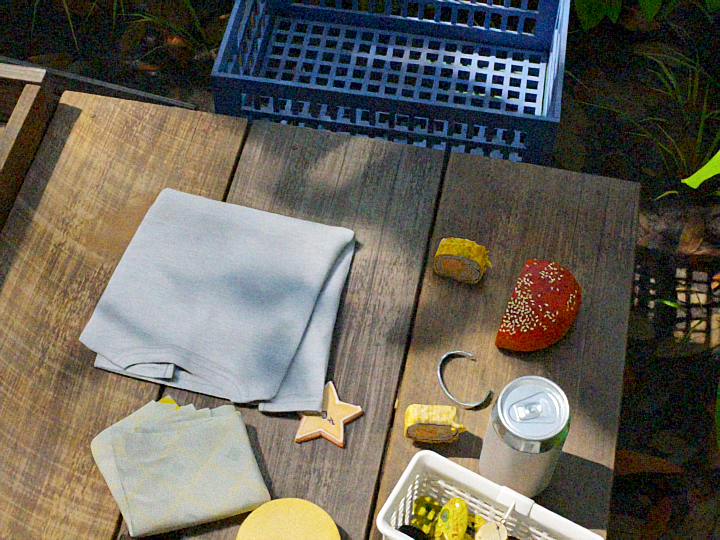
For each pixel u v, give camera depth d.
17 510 1.054
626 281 1.197
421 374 1.136
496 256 1.212
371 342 1.156
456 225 1.232
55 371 1.133
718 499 1.884
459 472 0.932
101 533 1.044
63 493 1.064
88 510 1.055
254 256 1.195
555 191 1.259
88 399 1.117
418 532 0.962
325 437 1.095
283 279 1.179
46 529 1.044
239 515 1.055
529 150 1.609
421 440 1.092
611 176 2.316
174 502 1.033
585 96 2.427
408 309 1.177
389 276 1.198
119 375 1.132
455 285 1.192
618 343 1.158
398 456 1.088
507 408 0.983
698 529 1.868
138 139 1.292
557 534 0.916
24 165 1.263
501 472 1.024
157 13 2.537
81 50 2.481
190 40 2.499
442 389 1.122
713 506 1.878
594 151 2.350
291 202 1.247
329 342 1.141
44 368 1.135
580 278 1.199
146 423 1.095
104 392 1.122
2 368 1.134
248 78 1.587
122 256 1.207
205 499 1.038
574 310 1.135
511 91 1.860
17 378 1.128
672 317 2.134
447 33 1.911
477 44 1.910
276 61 1.892
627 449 1.994
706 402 1.999
